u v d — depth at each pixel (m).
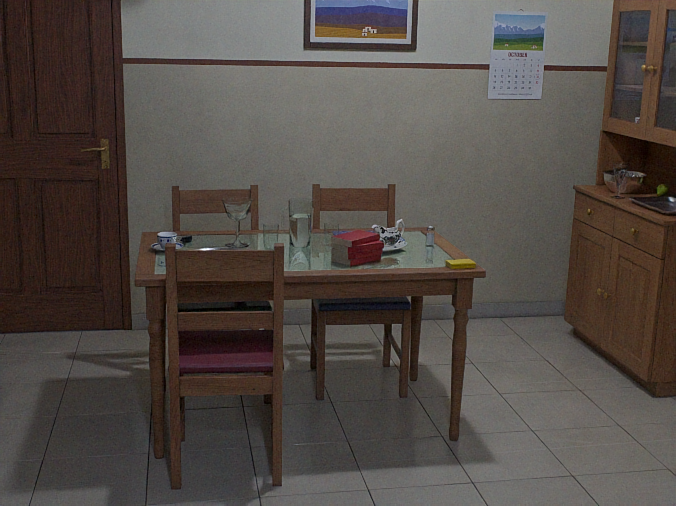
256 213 4.243
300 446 3.634
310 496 3.245
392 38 4.841
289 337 4.921
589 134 5.185
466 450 3.633
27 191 4.705
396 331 5.061
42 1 4.498
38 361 4.484
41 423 3.788
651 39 4.308
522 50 4.990
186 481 3.332
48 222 4.765
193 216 4.893
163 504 3.167
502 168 5.141
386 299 4.055
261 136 4.853
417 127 4.995
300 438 3.705
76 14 4.541
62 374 4.324
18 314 4.851
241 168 4.876
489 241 5.236
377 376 4.393
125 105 4.689
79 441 3.632
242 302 3.960
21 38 4.520
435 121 5.005
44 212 4.749
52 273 4.834
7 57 4.534
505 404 4.095
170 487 3.285
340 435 3.741
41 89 4.598
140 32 4.615
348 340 4.897
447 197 5.125
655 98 4.283
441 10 4.861
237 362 3.245
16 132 4.624
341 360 4.595
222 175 4.867
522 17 4.945
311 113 4.871
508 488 3.336
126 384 4.221
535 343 4.918
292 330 5.037
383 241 3.729
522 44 4.982
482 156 5.103
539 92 5.066
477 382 4.349
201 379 3.197
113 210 4.807
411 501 3.227
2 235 4.739
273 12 4.708
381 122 4.952
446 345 4.853
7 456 3.493
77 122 4.669
